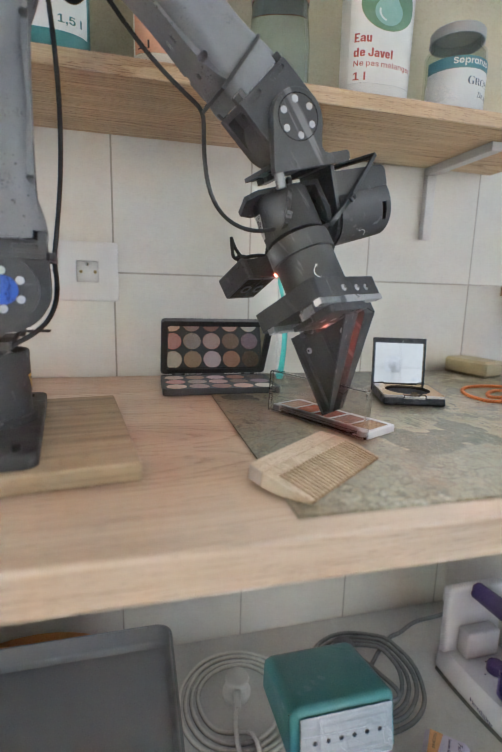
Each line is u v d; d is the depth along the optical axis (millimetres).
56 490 290
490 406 537
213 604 785
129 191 632
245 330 608
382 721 365
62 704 518
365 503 281
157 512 267
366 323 405
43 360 644
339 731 355
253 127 389
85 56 426
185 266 670
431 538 265
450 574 883
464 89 580
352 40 555
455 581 869
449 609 712
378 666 740
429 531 264
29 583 211
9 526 247
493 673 676
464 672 686
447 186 752
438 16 697
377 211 430
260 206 414
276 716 387
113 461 307
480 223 780
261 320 405
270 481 290
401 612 867
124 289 654
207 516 264
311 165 387
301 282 396
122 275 650
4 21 298
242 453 366
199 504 278
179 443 386
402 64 566
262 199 411
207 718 637
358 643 777
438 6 694
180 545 233
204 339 607
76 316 645
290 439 398
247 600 801
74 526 249
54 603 215
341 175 410
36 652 569
